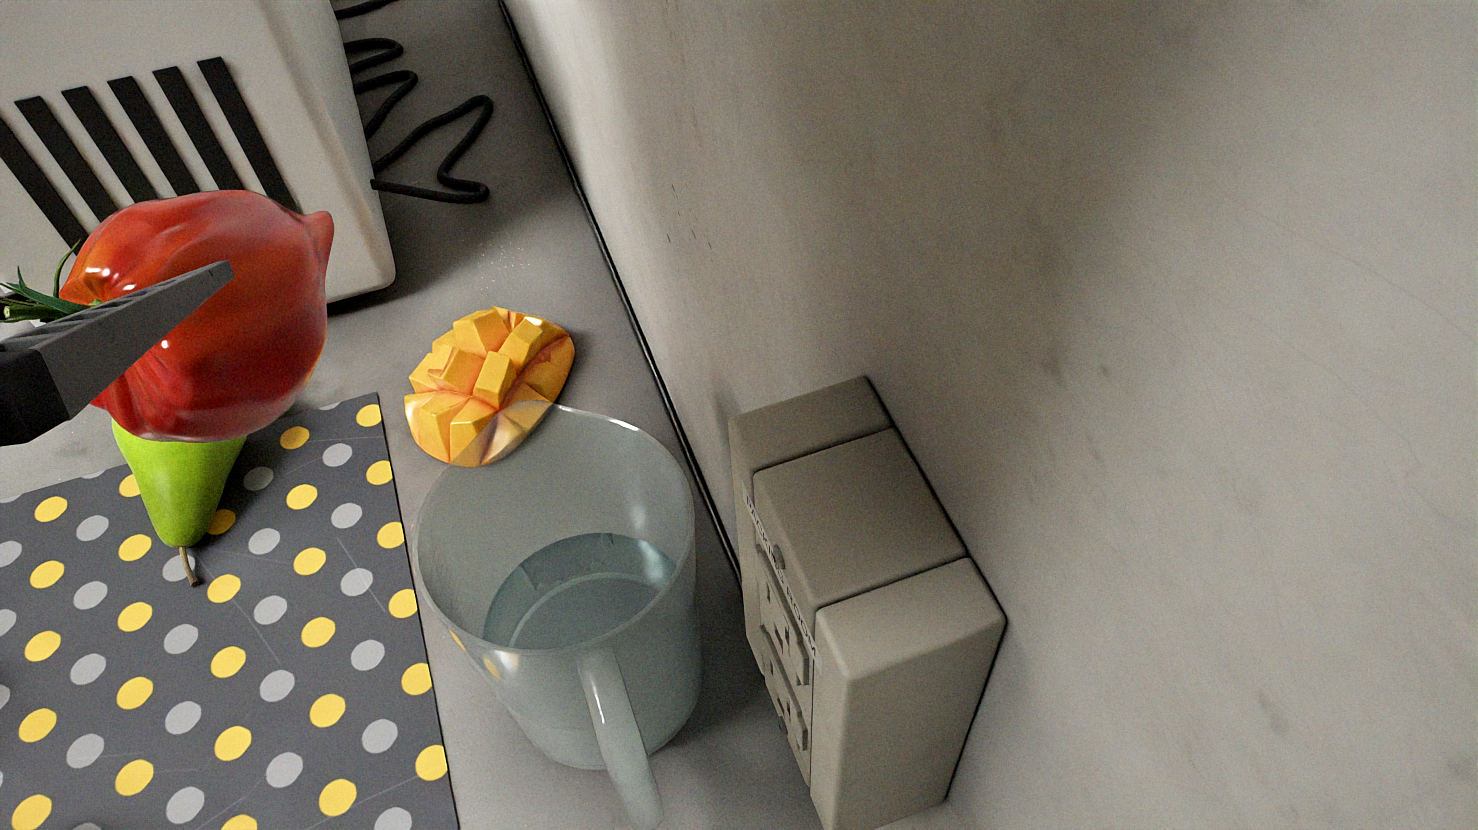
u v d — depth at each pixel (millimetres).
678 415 638
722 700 528
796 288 292
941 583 218
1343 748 124
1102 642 176
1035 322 164
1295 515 119
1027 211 156
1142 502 150
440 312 705
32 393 233
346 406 657
